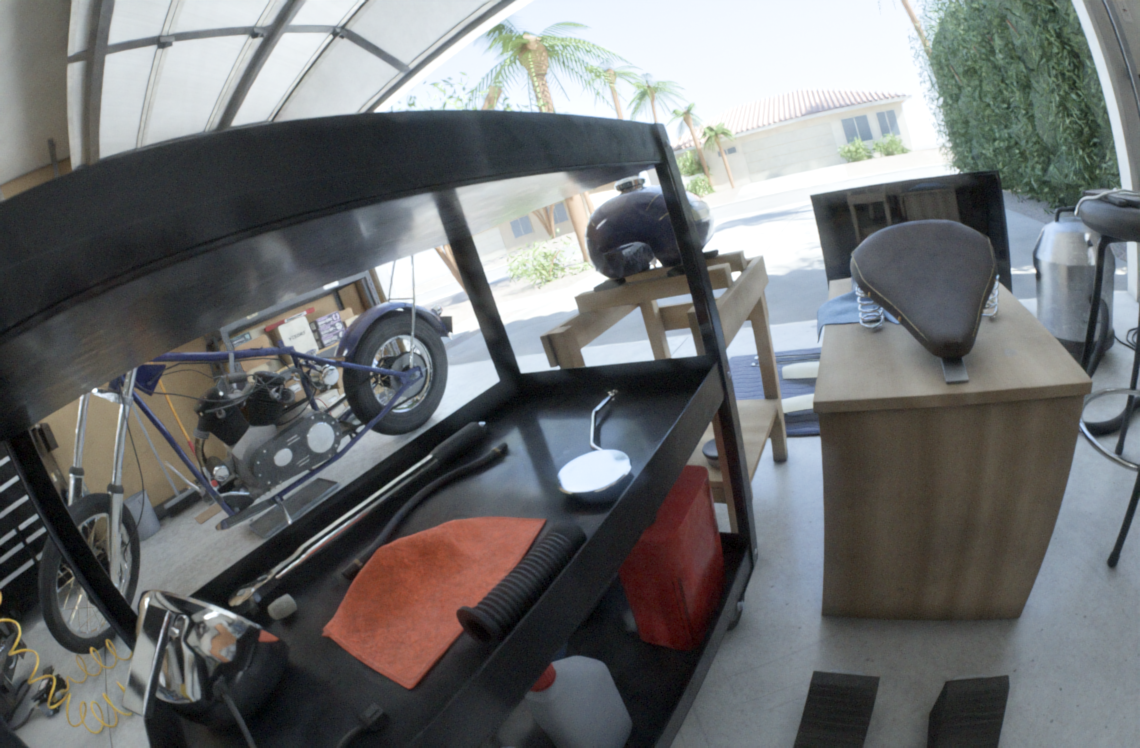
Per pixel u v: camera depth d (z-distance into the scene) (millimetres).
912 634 535
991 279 466
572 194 600
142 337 244
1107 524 408
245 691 253
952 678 385
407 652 329
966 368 445
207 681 231
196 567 1583
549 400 810
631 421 624
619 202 827
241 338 2511
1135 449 458
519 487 552
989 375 407
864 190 1704
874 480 530
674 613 563
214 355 1536
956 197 1386
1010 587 428
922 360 511
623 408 674
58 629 776
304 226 193
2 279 80
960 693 335
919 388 457
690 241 542
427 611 375
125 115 1614
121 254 120
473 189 286
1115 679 187
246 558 470
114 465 1130
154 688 187
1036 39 1428
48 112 1269
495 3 1948
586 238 899
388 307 2185
